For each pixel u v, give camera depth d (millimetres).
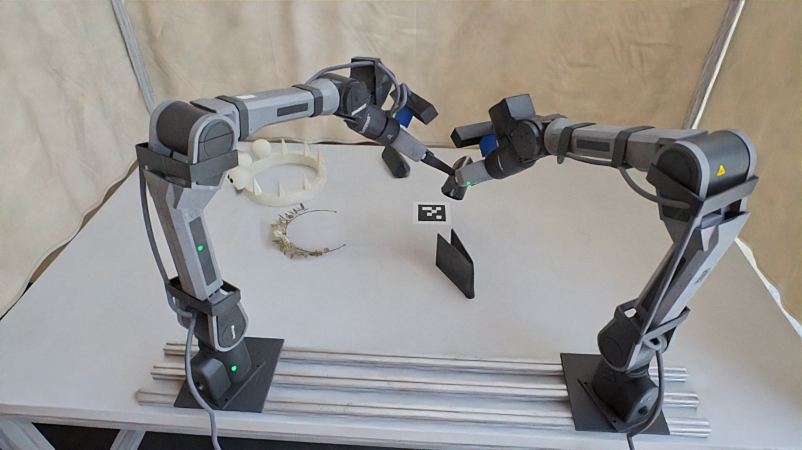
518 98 810
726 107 1179
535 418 747
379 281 1000
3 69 905
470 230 1127
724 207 543
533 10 1175
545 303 956
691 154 495
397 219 1157
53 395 793
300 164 1343
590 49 1226
